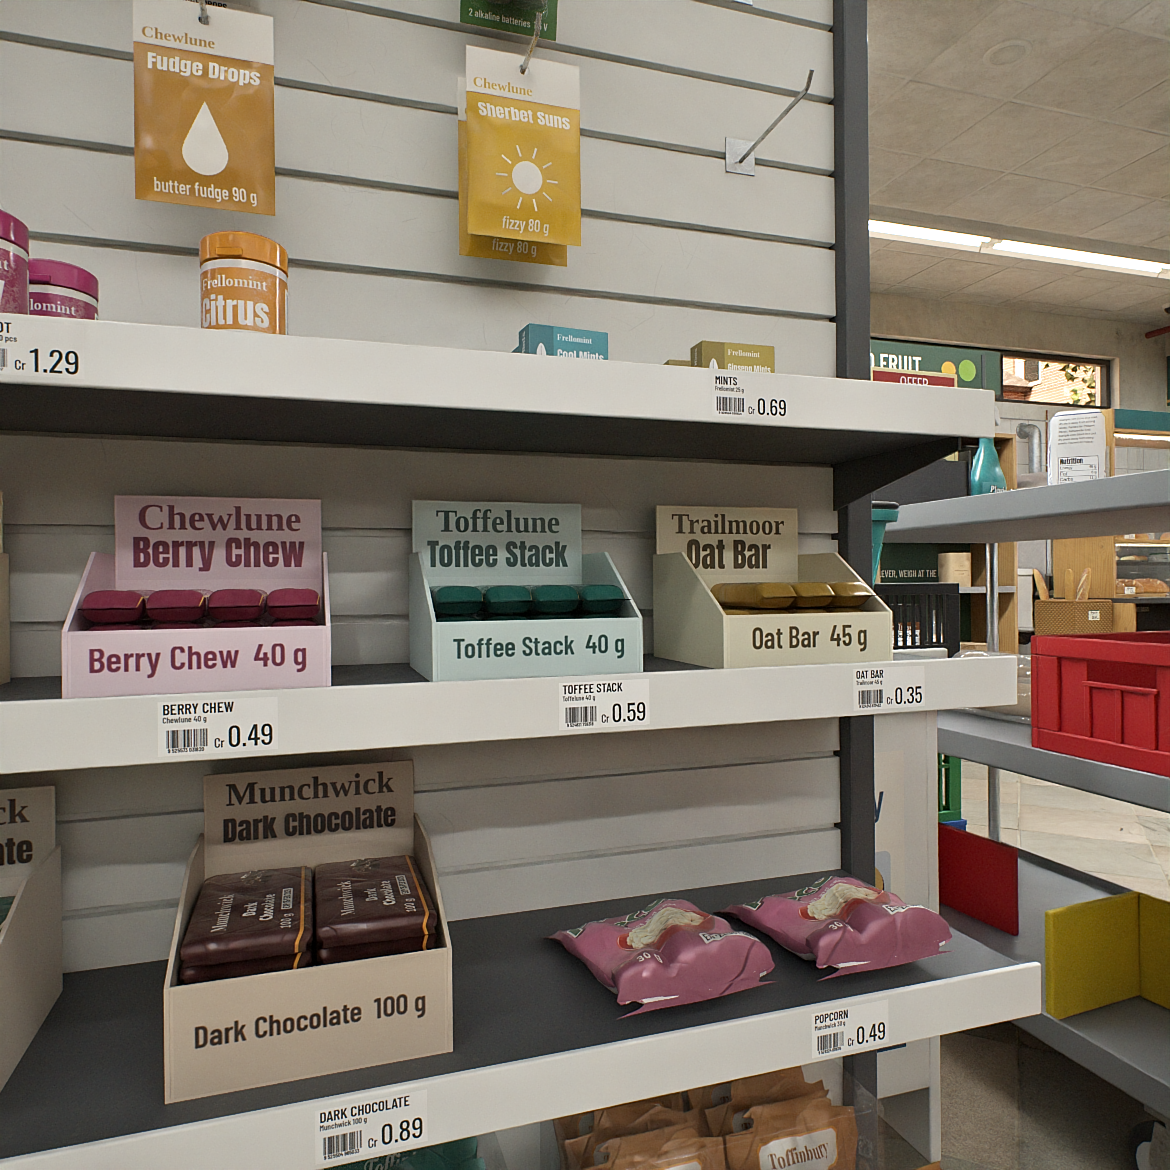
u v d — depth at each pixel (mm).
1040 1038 1145
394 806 699
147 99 609
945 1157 1111
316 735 493
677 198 821
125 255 670
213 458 690
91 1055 539
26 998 547
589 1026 568
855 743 863
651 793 811
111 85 668
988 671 646
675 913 645
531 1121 512
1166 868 2210
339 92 729
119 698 461
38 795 619
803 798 864
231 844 660
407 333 740
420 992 533
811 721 867
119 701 461
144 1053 540
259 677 540
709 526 790
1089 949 1186
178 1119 473
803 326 865
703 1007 592
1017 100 4306
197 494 687
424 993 533
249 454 699
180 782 682
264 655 541
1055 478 1221
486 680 525
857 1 864
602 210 796
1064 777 1104
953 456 1666
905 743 1086
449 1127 497
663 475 816
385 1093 485
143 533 641
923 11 3618
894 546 4077
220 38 629
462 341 755
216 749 475
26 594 649
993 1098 1237
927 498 1624
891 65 3994
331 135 720
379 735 504
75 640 508
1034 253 5436
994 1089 1259
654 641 773
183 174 617
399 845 701
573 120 704
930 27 3723
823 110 873
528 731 533
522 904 771
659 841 814
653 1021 574
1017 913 1438
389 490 735
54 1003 606
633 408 577
